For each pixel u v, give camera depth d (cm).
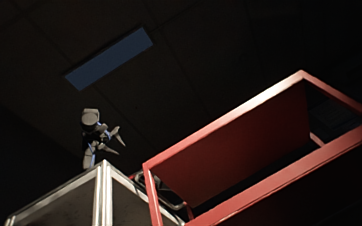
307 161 61.2
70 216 90.6
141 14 252.3
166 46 282.8
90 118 92.7
